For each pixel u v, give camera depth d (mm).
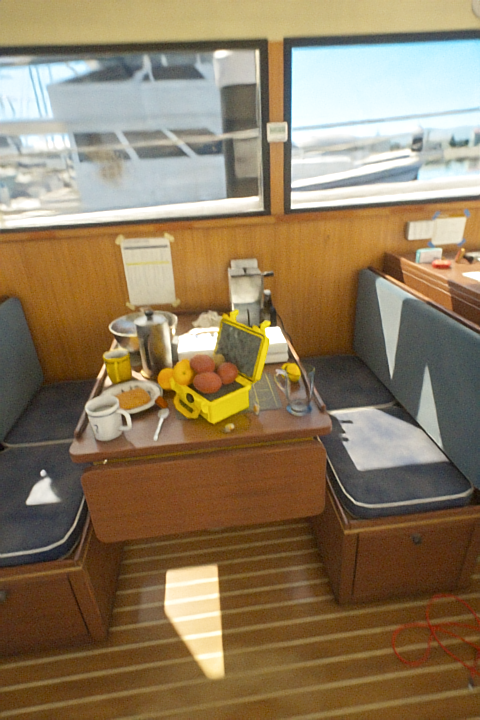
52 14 1372
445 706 1095
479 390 1118
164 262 1786
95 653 1257
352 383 1802
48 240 1693
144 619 1342
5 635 1218
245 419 1079
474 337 1134
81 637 1263
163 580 1463
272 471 1032
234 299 1583
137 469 982
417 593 1362
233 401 1081
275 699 1126
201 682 1172
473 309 1299
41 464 1414
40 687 1185
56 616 1207
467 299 1324
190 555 1550
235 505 1065
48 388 1911
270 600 1376
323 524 1427
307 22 1468
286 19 1457
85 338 1902
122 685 1177
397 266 1770
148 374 1313
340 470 1307
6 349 1609
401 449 1383
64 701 1150
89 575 1181
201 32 1445
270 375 1287
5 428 1543
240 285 1560
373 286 1741
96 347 1928
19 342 1724
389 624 1288
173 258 1783
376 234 1839
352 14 1471
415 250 1893
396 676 1161
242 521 1091
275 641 1259
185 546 1588
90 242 1715
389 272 1850
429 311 1342
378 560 1263
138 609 1373
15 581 1121
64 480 1334
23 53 1414
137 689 1166
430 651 1214
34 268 1736
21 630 1216
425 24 1511
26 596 1154
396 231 1843
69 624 1230
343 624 1294
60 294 1798
